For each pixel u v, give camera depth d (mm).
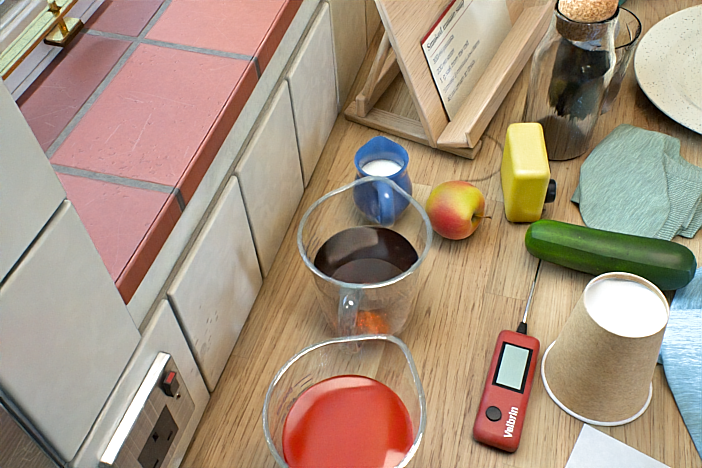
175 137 558
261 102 655
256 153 638
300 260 744
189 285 555
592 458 599
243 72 605
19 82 593
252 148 628
